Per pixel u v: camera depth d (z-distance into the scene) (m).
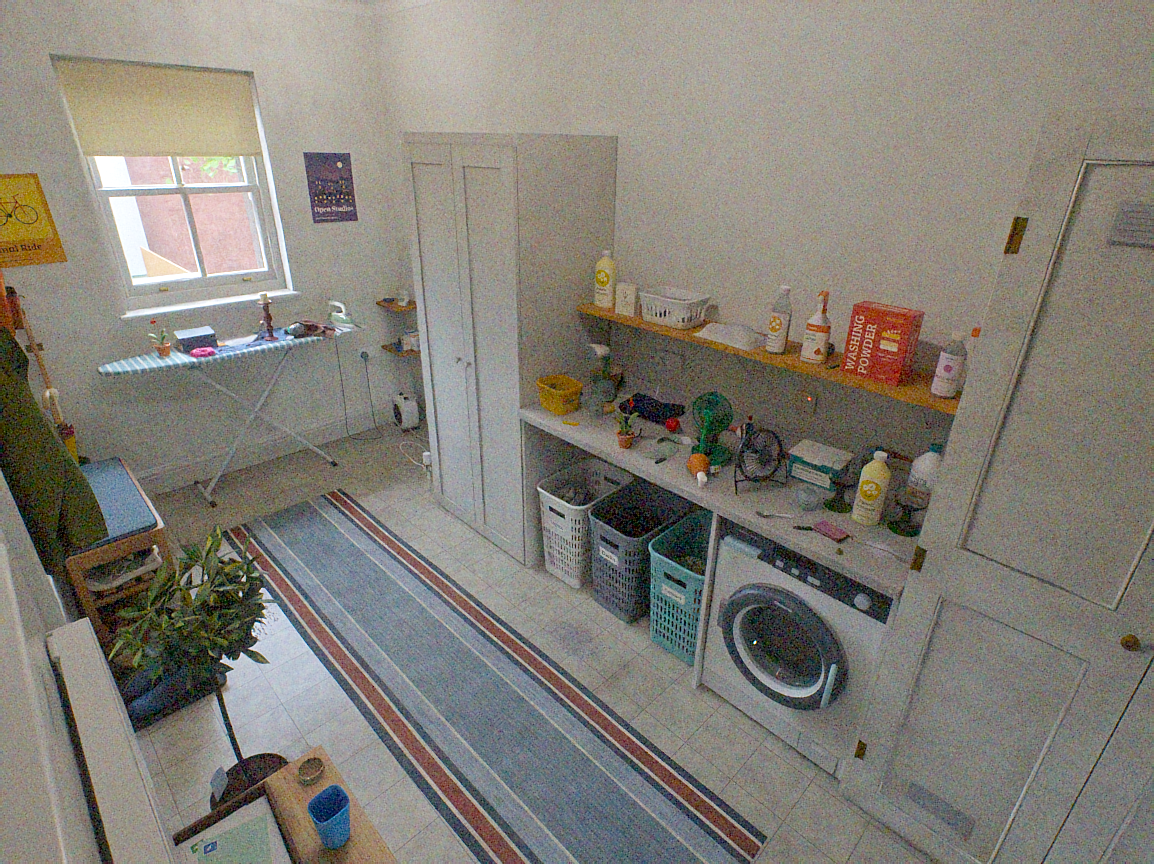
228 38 3.298
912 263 2.004
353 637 2.685
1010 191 1.767
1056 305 1.274
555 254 2.657
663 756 2.193
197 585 1.602
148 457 3.642
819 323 2.077
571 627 2.773
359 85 3.841
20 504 1.813
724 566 2.211
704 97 2.362
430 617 2.807
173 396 3.637
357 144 3.941
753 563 2.110
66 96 2.953
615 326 3.043
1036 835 1.612
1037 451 1.372
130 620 2.757
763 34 2.138
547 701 2.399
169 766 2.125
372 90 3.905
